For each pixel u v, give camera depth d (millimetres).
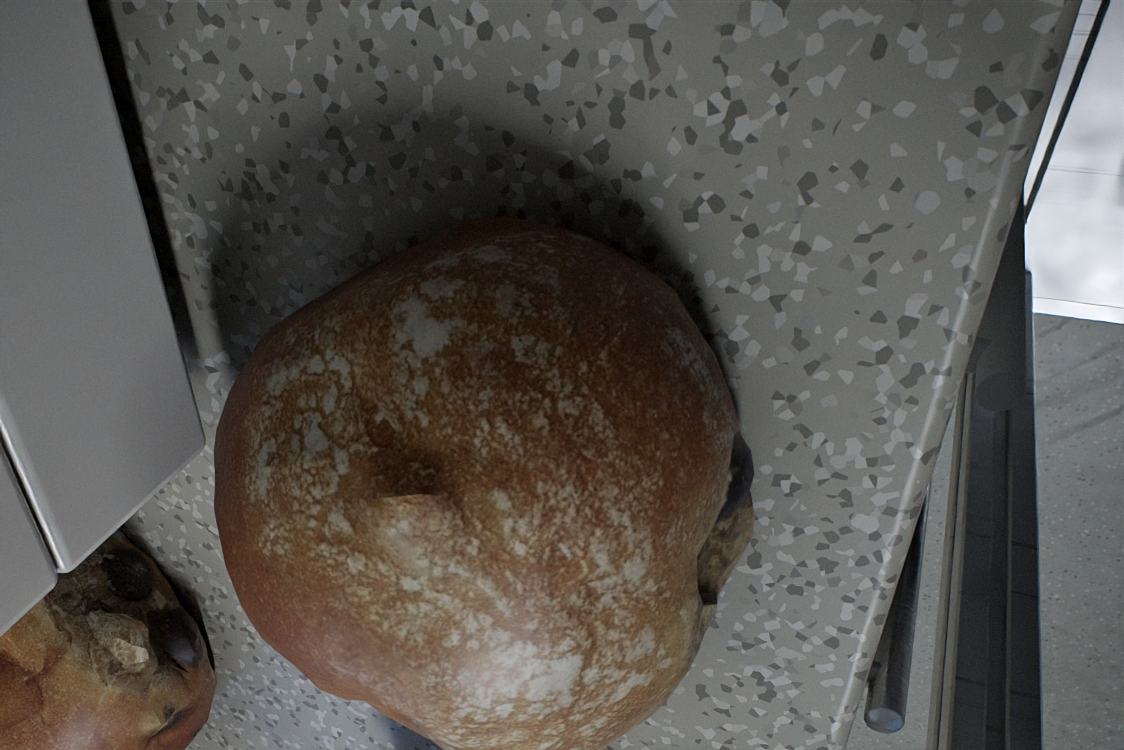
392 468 137
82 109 155
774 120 136
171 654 263
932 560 1156
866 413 157
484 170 158
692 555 149
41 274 154
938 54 123
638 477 135
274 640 168
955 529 571
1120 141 712
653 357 137
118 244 168
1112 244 754
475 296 137
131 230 171
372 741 280
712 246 150
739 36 131
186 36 165
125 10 166
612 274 141
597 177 151
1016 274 292
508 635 141
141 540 264
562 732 159
